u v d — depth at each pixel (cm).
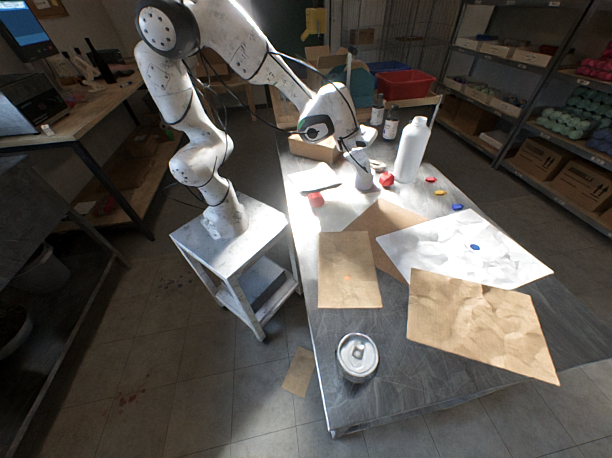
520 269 59.4
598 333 48.3
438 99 160.7
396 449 102.2
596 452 100.0
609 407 110.3
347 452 102.0
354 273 60.1
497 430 105.6
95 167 144.3
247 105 404.5
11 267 100.0
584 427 105.6
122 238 197.8
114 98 173.8
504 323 50.1
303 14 351.5
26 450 106.1
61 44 221.5
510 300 53.7
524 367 44.3
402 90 157.6
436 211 75.9
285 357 129.2
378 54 388.7
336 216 75.6
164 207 225.4
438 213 75.2
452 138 308.1
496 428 106.1
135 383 122.9
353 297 55.4
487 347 46.9
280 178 254.5
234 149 305.8
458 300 53.8
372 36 337.2
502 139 257.0
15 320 124.9
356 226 72.0
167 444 105.8
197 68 318.7
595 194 181.2
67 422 112.6
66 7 235.0
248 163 279.3
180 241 96.2
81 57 243.3
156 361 130.0
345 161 99.9
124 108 300.9
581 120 184.9
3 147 126.3
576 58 197.4
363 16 350.5
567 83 219.1
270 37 362.8
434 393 42.0
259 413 112.4
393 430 106.6
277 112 143.5
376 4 343.8
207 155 72.0
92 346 136.8
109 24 299.4
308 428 108.0
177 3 47.0
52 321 127.3
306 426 108.5
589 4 163.5
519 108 222.1
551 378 42.9
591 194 183.5
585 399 112.6
